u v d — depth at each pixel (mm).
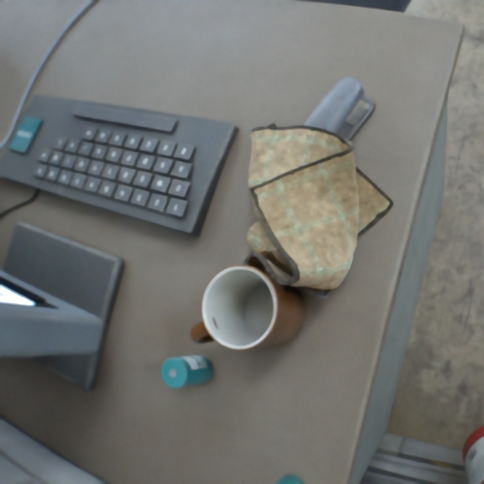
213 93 523
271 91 521
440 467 914
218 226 482
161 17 558
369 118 510
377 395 641
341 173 439
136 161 481
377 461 859
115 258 457
